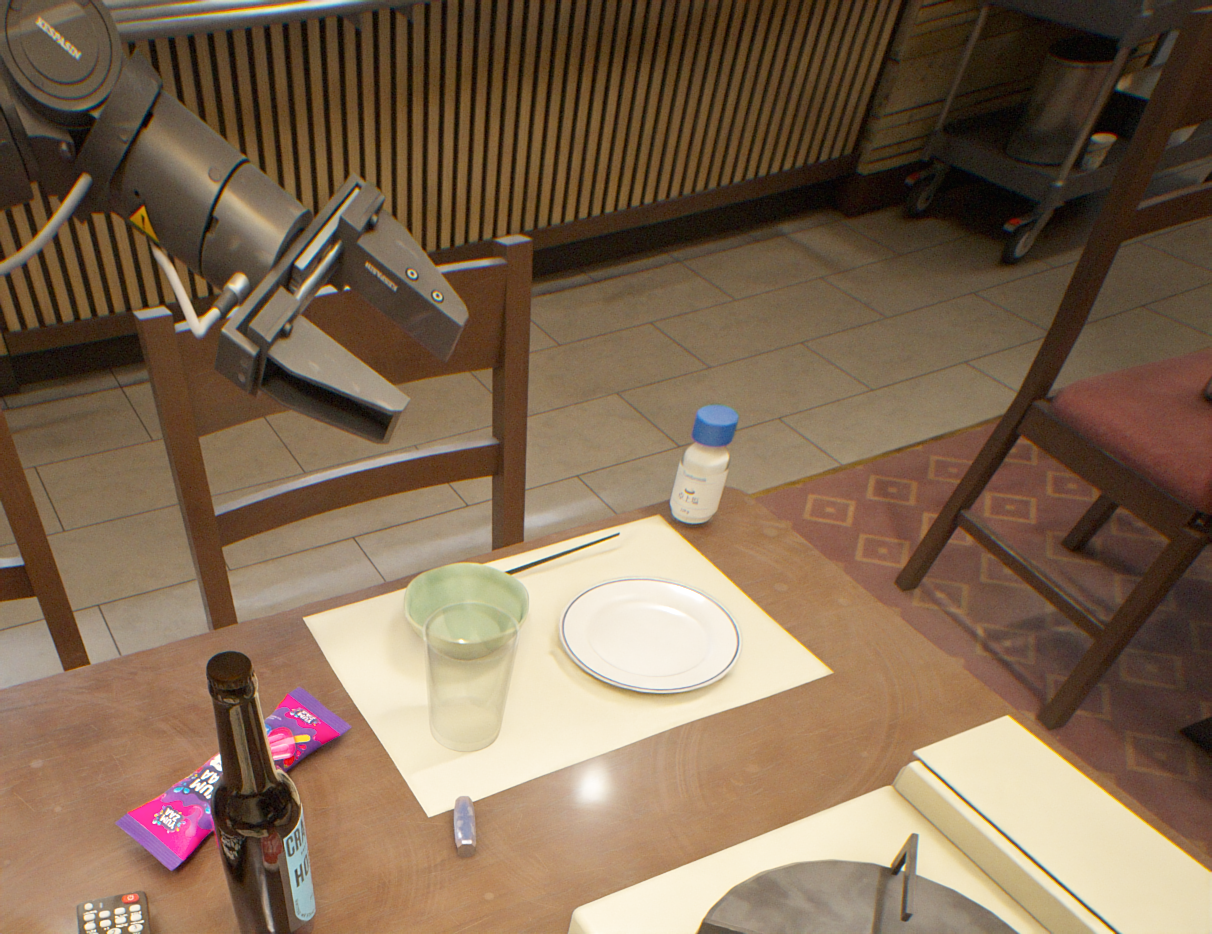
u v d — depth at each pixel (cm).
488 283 107.2
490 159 264.1
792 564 92.4
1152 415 159.2
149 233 52.3
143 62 48.9
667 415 251.7
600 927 59.9
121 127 48.7
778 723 79.6
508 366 113.5
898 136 308.0
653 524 96.4
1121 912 57.2
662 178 288.2
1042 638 198.0
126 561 215.5
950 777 63.7
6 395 257.5
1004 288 288.7
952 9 288.5
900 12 287.8
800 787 75.4
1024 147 294.3
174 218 50.8
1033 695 188.2
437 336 56.1
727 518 96.9
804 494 229.8
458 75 248.9
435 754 77.6
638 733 79.0
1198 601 203.9
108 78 48.6
